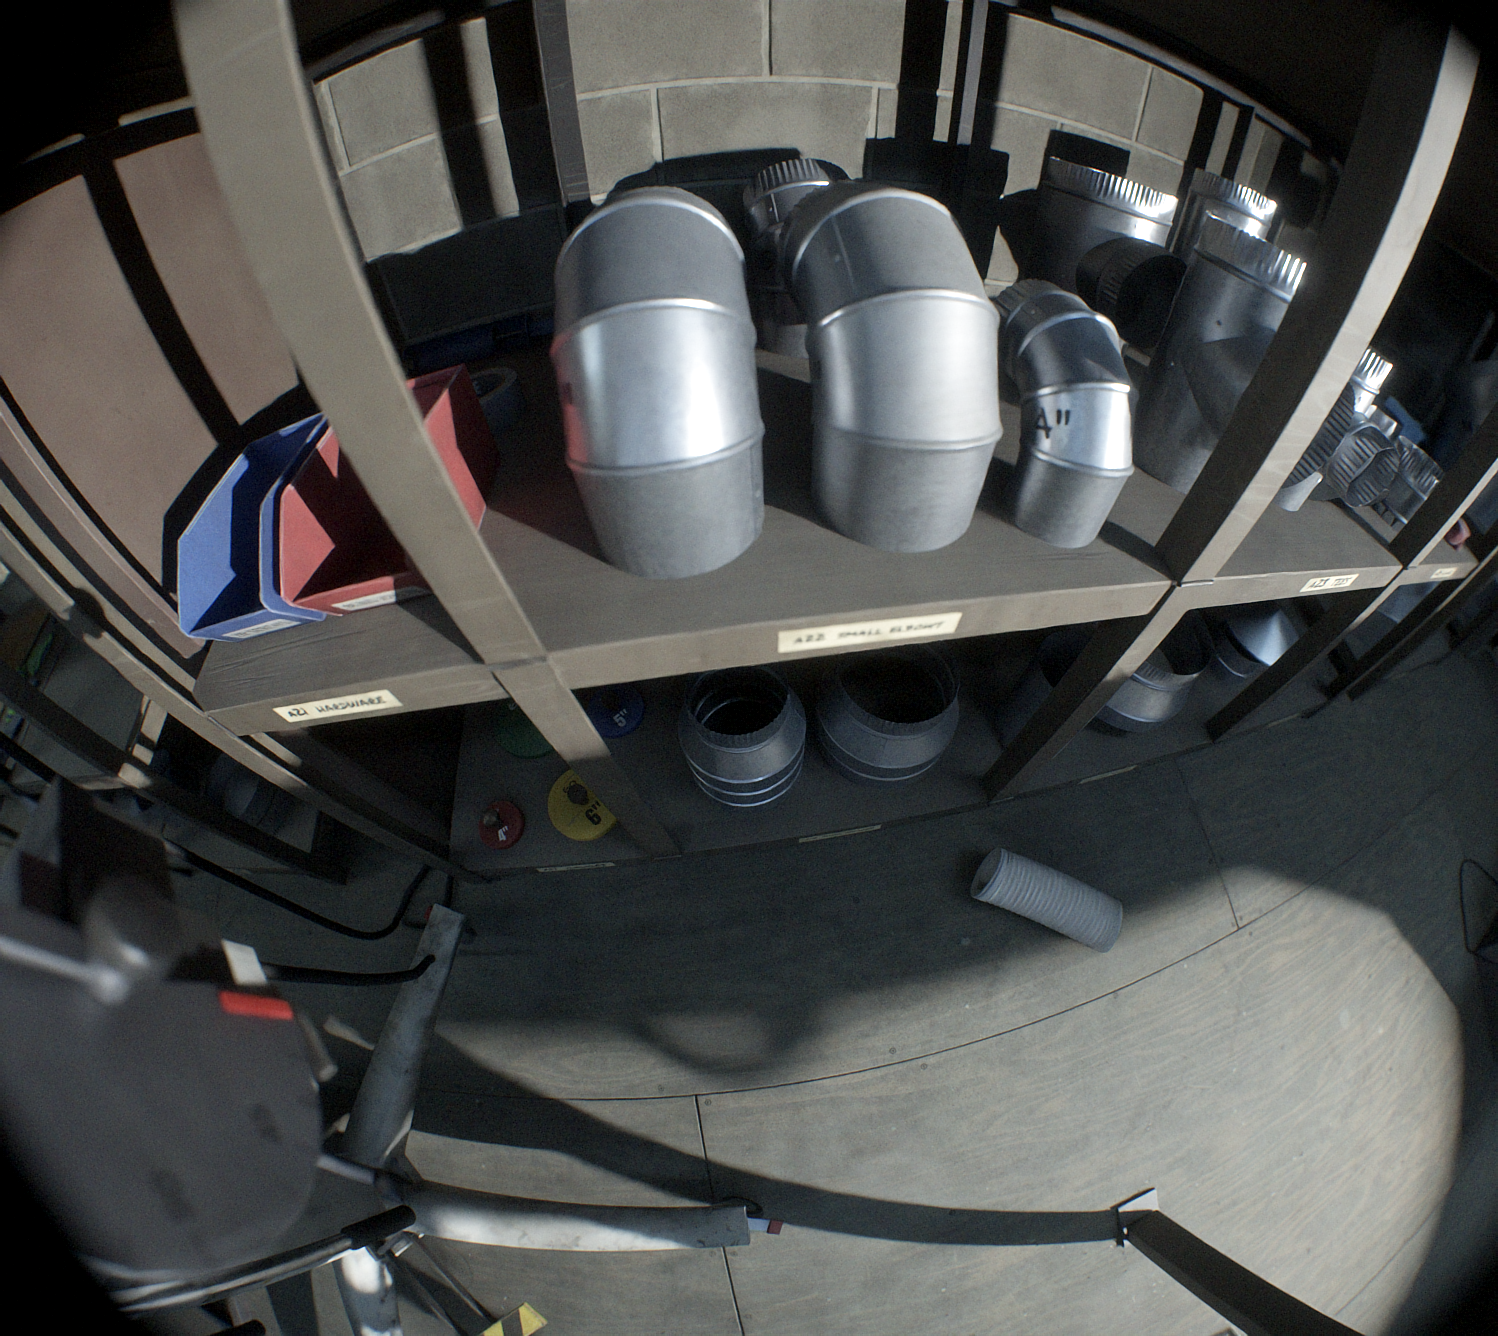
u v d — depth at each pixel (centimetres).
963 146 58.5
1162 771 106.2
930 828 100.7
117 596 28.4
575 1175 63.1
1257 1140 57.9
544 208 62.8
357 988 76.8
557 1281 50.1
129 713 43.5
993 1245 55.8
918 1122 70.5
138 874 12.5
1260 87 35.3
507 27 34.9
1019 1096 71.8
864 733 84.4
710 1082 74.8
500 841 85.7
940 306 30.2
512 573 42.3
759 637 40.7
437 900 89.3
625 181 62.1
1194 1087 67.7
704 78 49.7
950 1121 70.3
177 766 73.2
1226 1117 62.6
